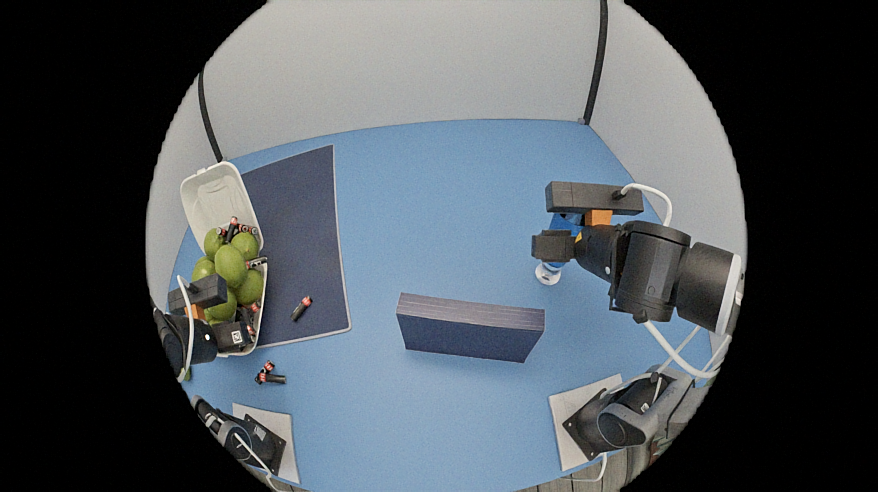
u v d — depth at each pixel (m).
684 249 0.159
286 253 0.535
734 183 0.287
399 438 0.343
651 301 0.175
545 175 0.682
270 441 0.290
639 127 0.612
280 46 0.550
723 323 0.104
